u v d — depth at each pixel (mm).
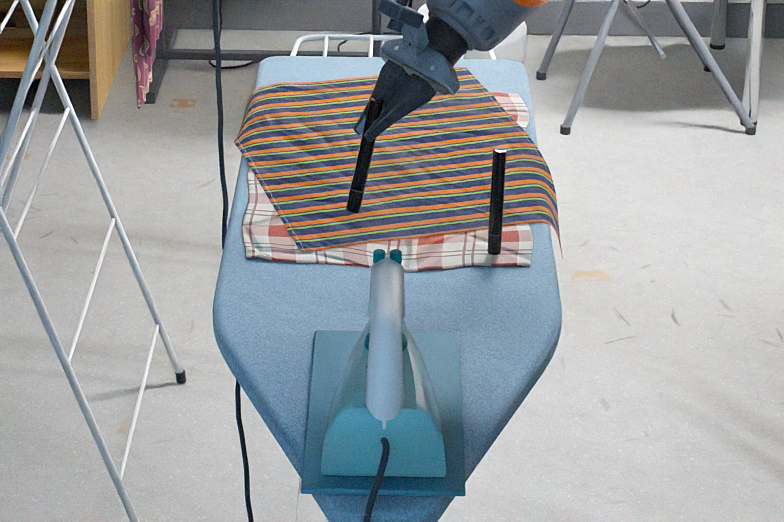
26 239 4161
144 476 3338
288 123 2556
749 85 4747
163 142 4644
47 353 3718
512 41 4967
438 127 2551
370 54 2852
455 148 2490
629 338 3805
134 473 3346
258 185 2381
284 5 5332
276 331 2050
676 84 5035
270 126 2545
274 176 2404
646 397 3602
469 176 2413
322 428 1866
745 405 3581
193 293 3949
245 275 2166
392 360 1750
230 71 5072
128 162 4535
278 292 2130
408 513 1752
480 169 2433
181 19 5347
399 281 1858
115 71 5035
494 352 2017
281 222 2288
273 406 1915
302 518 3231
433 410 1783
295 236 2252
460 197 2356
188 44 5249
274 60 2772
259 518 3229
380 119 2074
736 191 4438
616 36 5355
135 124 4742
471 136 2524
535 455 3416
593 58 4663
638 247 4169
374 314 1788
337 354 1996
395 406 1754
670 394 3613
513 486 3327
